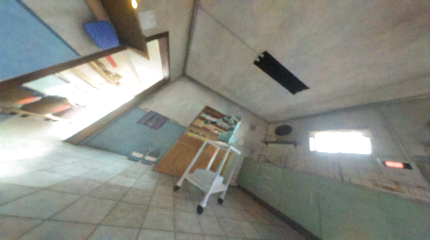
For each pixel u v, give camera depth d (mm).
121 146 1533
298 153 2022
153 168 1416
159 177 1188
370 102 1626
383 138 1333
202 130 2186
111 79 2558
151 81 3507
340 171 1379
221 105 2725
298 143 2091
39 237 344
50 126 1622
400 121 1320
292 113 2540
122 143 1550
